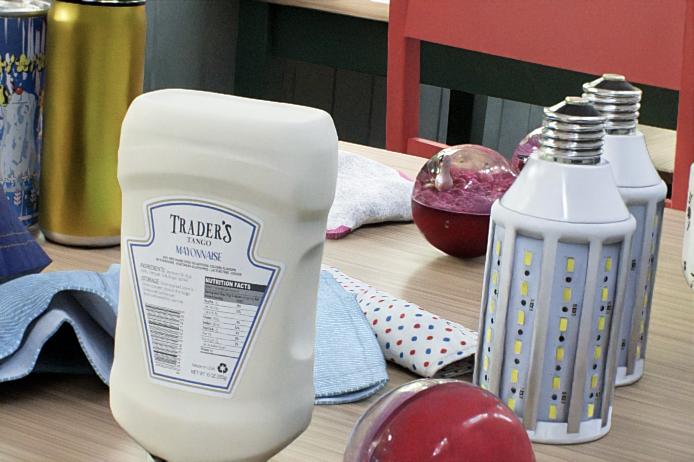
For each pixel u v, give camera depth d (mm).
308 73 2767
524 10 1638
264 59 2461
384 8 2292
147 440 586
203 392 576
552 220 691
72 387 727
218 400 575
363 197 1060
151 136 564
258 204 557
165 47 2467
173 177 563
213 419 575
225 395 574
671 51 1541
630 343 786
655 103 2147
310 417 590
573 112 696
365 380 742
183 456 582
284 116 565
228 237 563
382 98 2959
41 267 833
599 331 705
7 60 930
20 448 656
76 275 789
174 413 579
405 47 1754
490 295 718
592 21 1589
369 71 2381
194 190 562
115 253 941
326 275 913
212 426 575
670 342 866
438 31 1715
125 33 920
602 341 708
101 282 806
